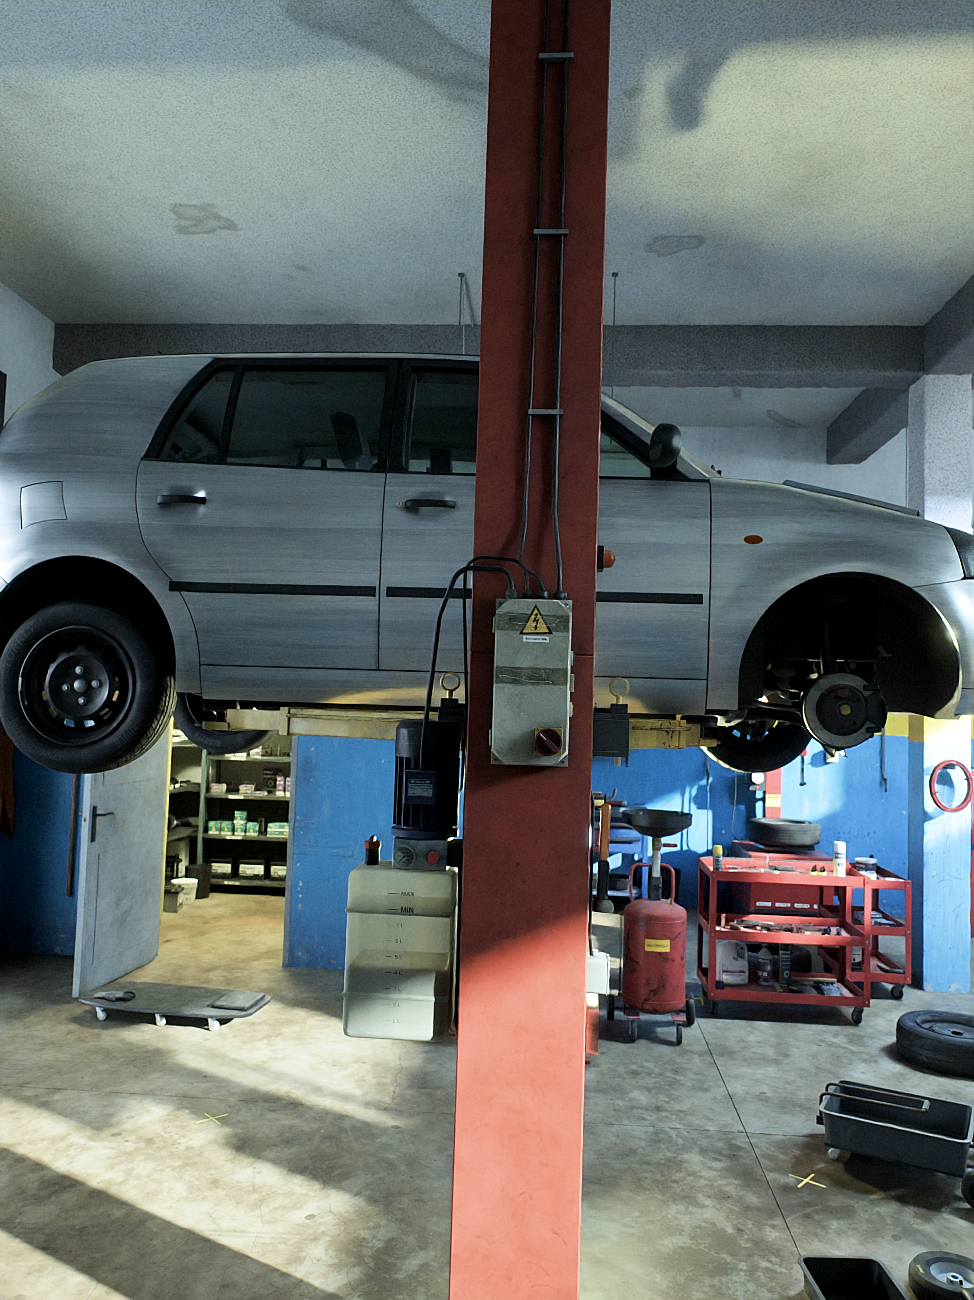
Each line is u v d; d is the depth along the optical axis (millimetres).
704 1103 4430
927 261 5741
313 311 6768
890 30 3828
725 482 3133
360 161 4874
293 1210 3385
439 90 4291
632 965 5329
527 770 2356
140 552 3201
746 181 4943
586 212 2437
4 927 6636
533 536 2393
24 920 6629
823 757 8911
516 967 2327
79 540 3219
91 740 3210
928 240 5490
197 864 8777
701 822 8952
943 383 6639
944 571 3027
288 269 6121
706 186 5002
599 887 2457
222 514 3202
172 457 3837
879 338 6688
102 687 3256
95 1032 5104
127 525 3226
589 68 2461
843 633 3349
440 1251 3160
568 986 2315
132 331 7091
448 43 3985
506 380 2423
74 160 4949
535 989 2320
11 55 4148
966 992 6374
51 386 3505
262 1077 4568
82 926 5680
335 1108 4246
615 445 5933
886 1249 3258
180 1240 3176
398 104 4401
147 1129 3981
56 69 4231
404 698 3164
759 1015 5757
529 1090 2306
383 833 6490
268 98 4387
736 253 5718
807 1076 4804
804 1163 3867
